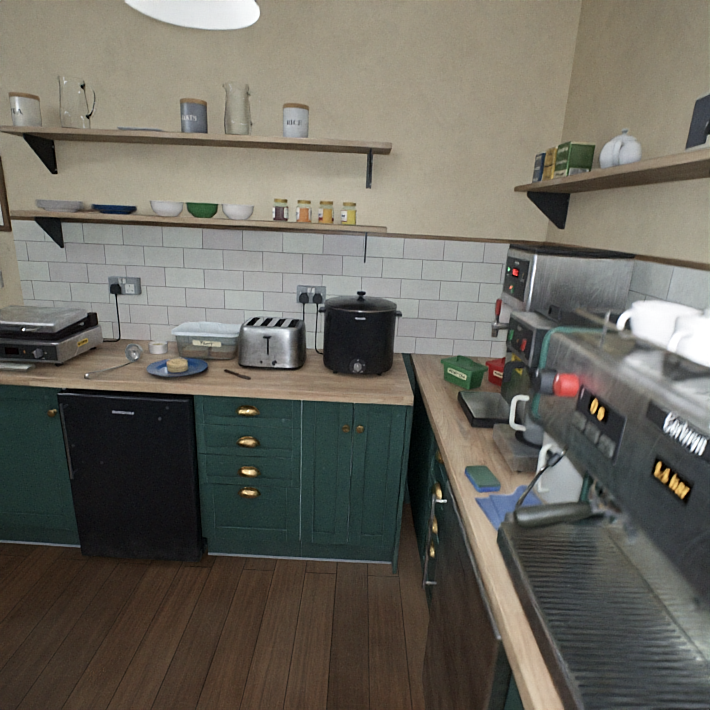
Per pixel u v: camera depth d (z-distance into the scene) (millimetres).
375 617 1883
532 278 1413
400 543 2328
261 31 2003
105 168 2173
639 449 537
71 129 1923
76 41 2019
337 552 2171
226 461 1964
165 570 2070
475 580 1000
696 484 444
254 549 2171
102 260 2291
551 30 1989
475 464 1332
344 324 1950
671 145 1341
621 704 584
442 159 2148
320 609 1909
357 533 2062
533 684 694
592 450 644
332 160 2154
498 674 870
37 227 2247
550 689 687
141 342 2365
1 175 2169
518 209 2208
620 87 1629
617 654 611
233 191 2198
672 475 478
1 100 2090
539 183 1787
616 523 703
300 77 2054
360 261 2280
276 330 2002
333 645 1748
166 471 1936
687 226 1261
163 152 2151
